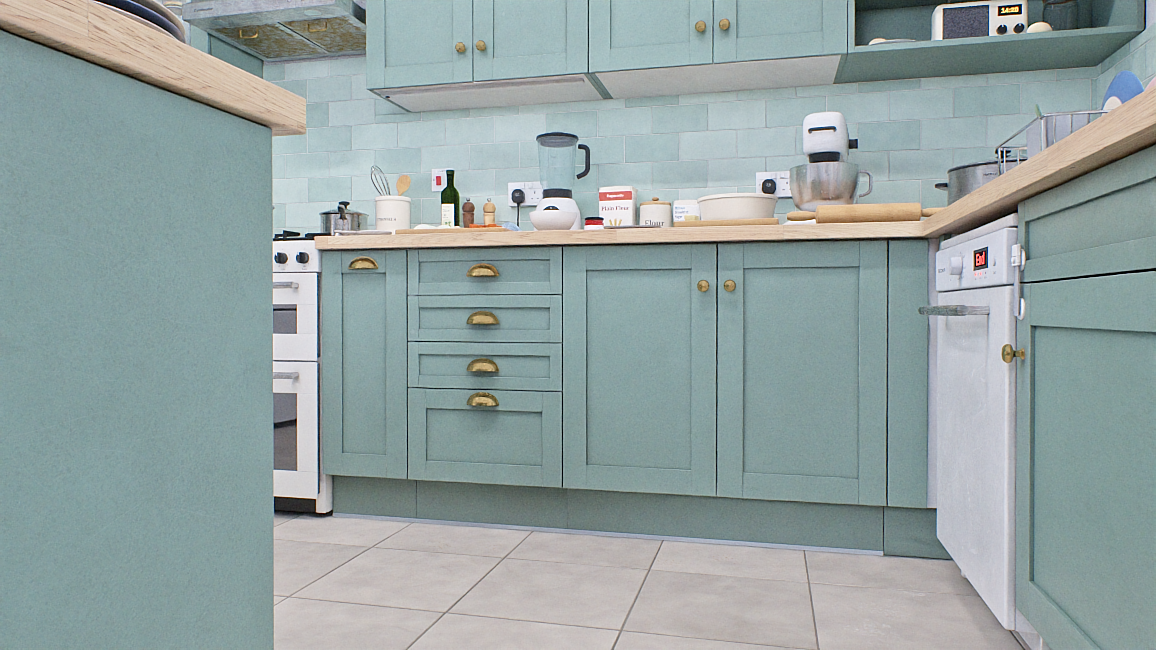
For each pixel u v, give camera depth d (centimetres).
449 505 247.2
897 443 208.9
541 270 233.3
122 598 63.4
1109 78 237.8
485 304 236.8
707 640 160.6
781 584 193.4
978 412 157.5
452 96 282.5
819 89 267.9
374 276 246.6
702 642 159.6
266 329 81.5
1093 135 95.8
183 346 70.0
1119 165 98.0
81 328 59.6
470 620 170.9
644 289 225.8
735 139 274.8
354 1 273.4
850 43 234.5
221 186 74.8
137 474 64.9
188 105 70.5
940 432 192.4
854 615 173.8
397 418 244.2
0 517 53.3
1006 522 139.7
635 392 226.7
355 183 310.8
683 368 223.3
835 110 266.7
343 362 249.5
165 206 67.8
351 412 249.0
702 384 221.2
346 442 249.5
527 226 293.6
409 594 186.5
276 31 285.0
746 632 164.5
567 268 230.5
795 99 269.8
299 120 84.5
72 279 58.8
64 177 58.1
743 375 219.3
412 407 243.0
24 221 55.0
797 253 214.7
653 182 281.9
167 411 68.1
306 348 249.5
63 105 58.0
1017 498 137.8
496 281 236.8
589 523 236.3
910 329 207.8
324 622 169.8
